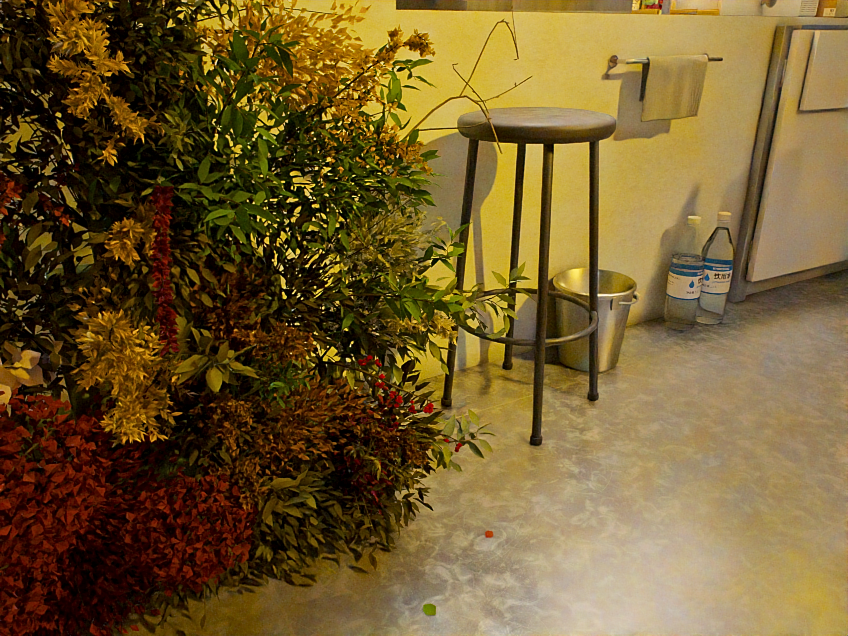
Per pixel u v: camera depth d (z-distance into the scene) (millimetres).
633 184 1695
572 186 1601
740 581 982
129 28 754
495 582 983
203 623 880
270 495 920
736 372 1602
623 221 1723
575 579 988
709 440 1330
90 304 824
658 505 1144
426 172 967
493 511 1133
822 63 1776
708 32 1643
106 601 859
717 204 1878
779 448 1302
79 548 869
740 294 2027
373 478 1019
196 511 775
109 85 758
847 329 1836
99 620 875
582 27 1461
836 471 1231
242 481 826
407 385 1552
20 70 695
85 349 694
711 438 1336
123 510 883
